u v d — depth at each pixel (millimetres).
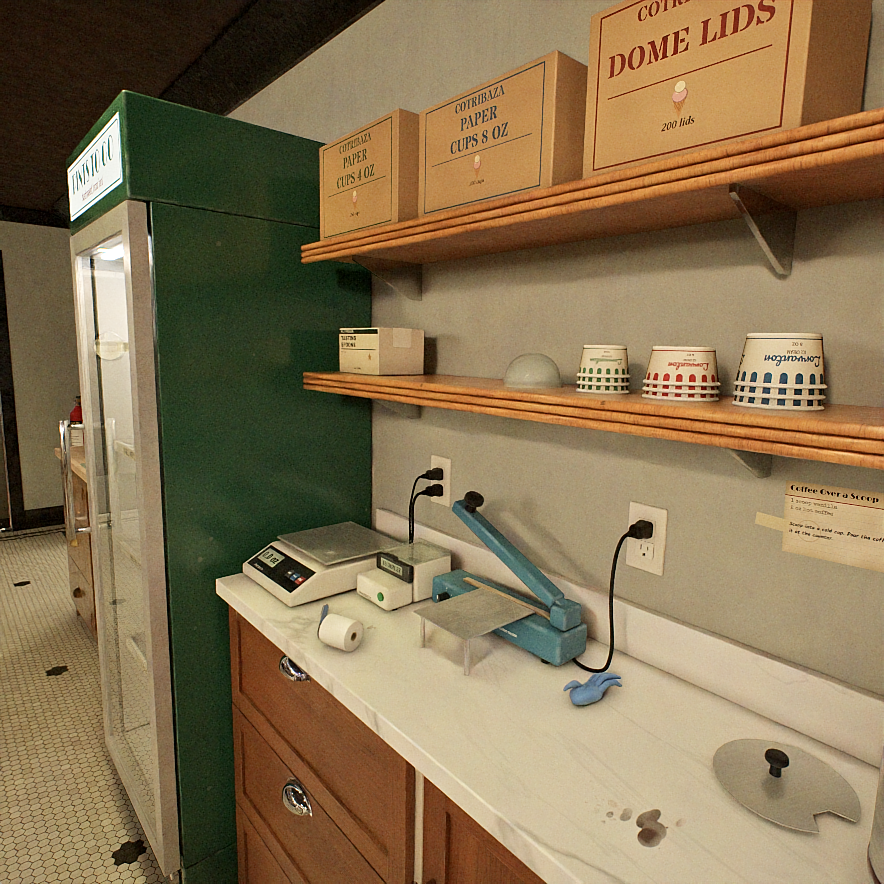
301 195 1401
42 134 2712
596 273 1045
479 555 1305
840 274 769
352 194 1190
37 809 1847
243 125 1295
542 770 748
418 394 1049
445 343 1363
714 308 895
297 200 1396
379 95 1475
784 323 824
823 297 786
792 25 588
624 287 1006
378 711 862
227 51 1849
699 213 829
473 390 943
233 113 2128
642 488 1011
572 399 800
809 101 599
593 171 765
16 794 1906
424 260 1338
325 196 1274
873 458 548
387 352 1263
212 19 1714
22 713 2317
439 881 856
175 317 1253
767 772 742
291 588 1201
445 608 1050
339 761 1027
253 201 1329
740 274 863
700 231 901
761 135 617
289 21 1639
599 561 1090
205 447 1327
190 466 1311
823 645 820
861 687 789
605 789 718
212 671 1403
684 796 710
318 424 1506
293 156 1376
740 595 900
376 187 1124
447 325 1353
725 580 916
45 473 4582
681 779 738
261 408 1402
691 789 721
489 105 895
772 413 637
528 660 1012
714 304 894
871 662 778
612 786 723
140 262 1200
